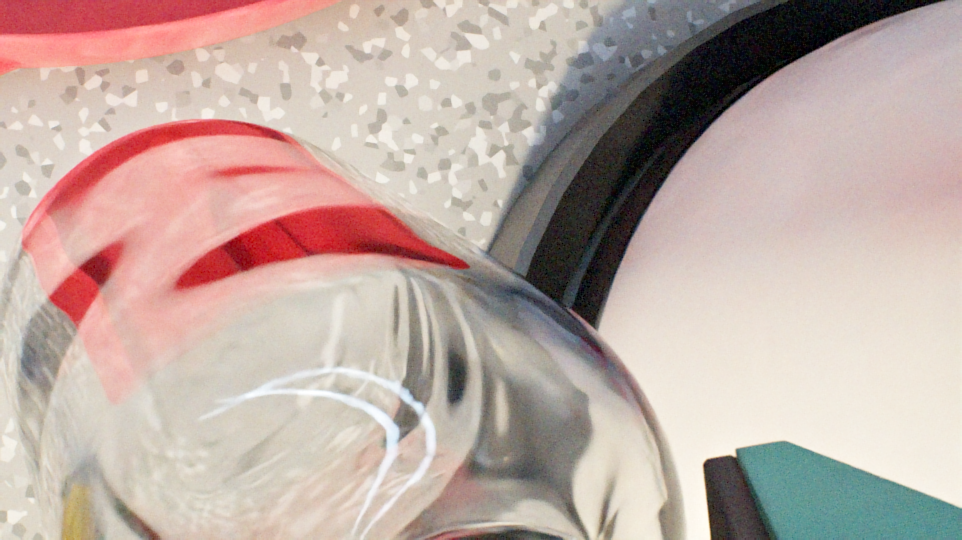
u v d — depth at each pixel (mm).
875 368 190
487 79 298
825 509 87
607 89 305
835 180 211
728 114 267
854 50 246
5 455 265
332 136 289
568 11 305
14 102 274
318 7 288
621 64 306
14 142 273
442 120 295
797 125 234
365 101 291
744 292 221
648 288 247
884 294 191
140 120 280
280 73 288
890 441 186
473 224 294
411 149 292
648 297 246
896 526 83
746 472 93
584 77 304
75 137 276
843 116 223
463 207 294
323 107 289
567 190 275
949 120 195
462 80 297
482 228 294
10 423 266
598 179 280
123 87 280
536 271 273
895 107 210
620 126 280
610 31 307
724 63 291
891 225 194
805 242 211
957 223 181
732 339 220
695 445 224
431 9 297
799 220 215
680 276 239
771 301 213
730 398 218
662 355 237
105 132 278
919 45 224
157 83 281
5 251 270
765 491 90
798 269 210
